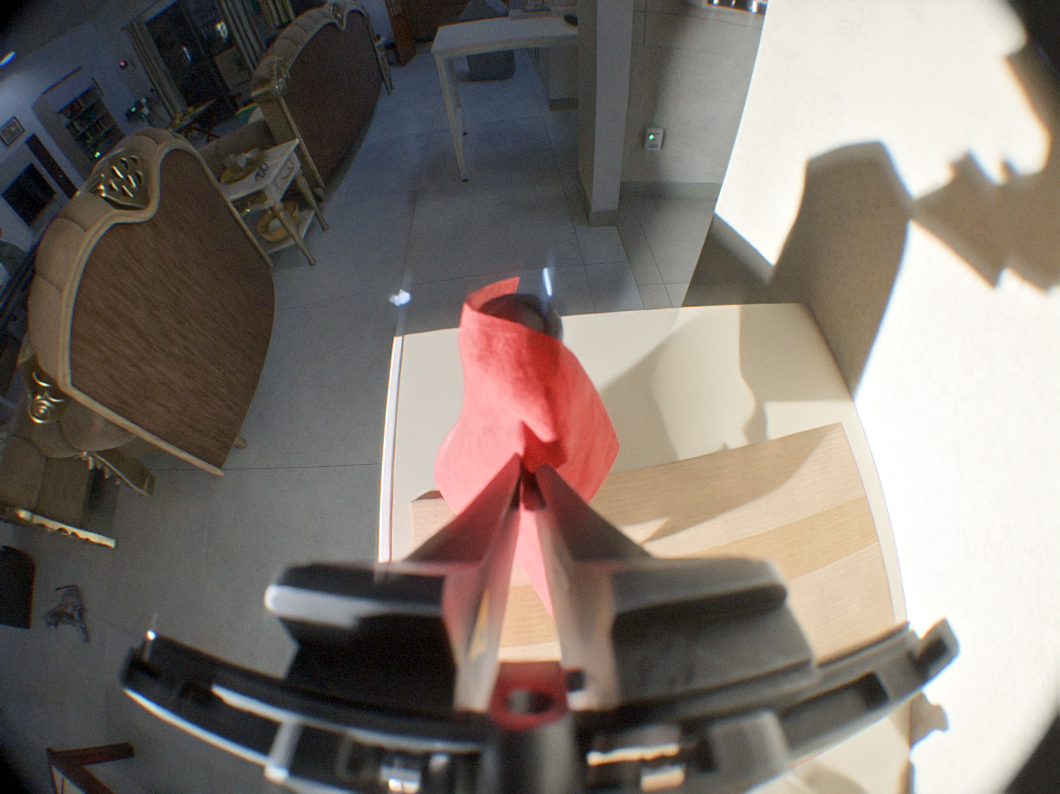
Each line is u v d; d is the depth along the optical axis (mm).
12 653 779
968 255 149
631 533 287
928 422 213
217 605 1060
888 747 151
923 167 167
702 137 1467
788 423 315
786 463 295
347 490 1241
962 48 78
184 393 913
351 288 1680
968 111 102
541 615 265
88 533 1031
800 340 353
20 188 1583
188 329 903
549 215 1775
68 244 457
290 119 1424
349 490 1240
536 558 155
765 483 290
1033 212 81
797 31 235
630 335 374
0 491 608
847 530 258
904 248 215
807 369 337
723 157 1553
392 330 1534
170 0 1980
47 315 444
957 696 118
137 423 761
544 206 1813
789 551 261
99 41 1861
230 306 1096
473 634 61
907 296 224
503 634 261
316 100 1597
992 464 142
